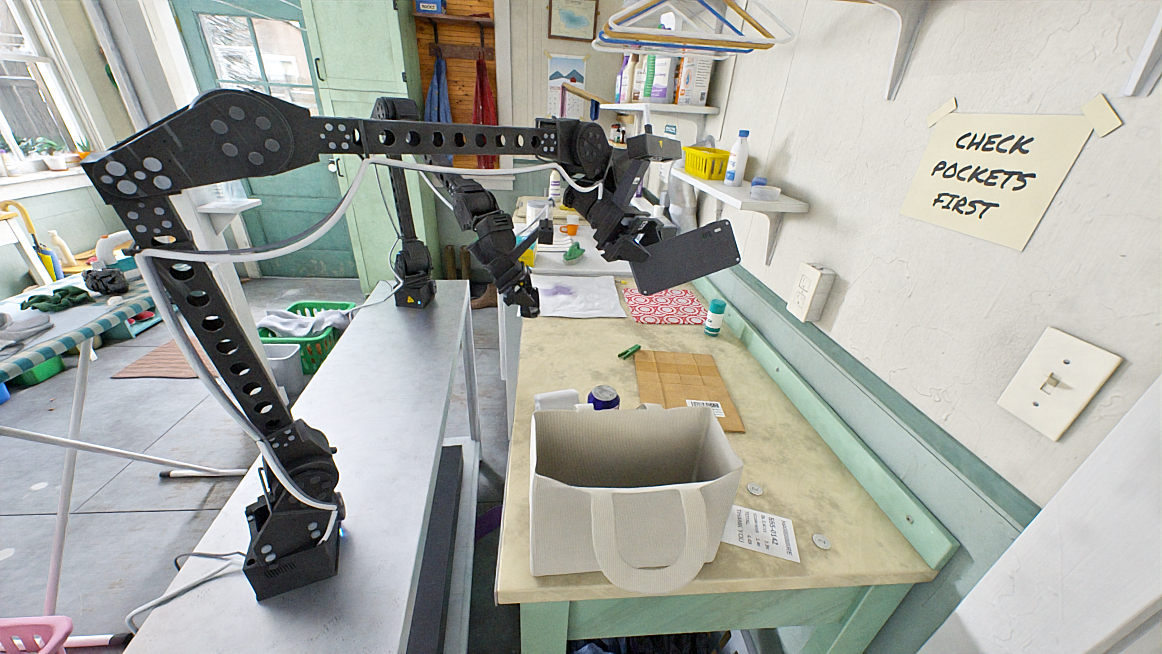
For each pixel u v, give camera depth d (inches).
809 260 35.85
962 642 21.79
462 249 138.15
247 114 13.03
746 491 27.87
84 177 104.91
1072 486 17.37
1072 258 18.07
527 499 26.33
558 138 21.90
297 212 132.88
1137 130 16.14
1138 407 15.48
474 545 60.15
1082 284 17.73
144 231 13.15
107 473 67.76
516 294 32.89
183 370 92.79
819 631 28.85
